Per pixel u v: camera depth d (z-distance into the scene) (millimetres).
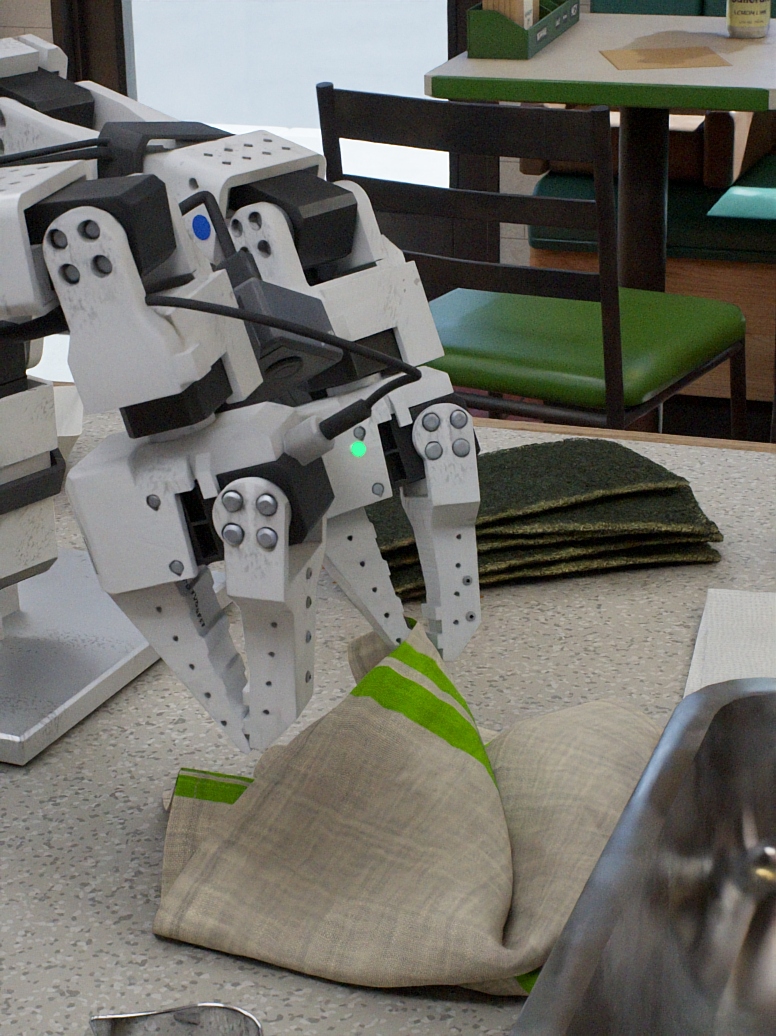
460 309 3000
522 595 1039
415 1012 722
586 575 1059
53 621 987
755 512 1131
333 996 732
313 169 805
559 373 2769
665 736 757
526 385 2792
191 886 762
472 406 2831
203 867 766
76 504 646
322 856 758
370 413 630
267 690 659
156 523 639
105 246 604
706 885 758
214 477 632
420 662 779
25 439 935
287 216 767
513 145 2618
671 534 1066
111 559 647
